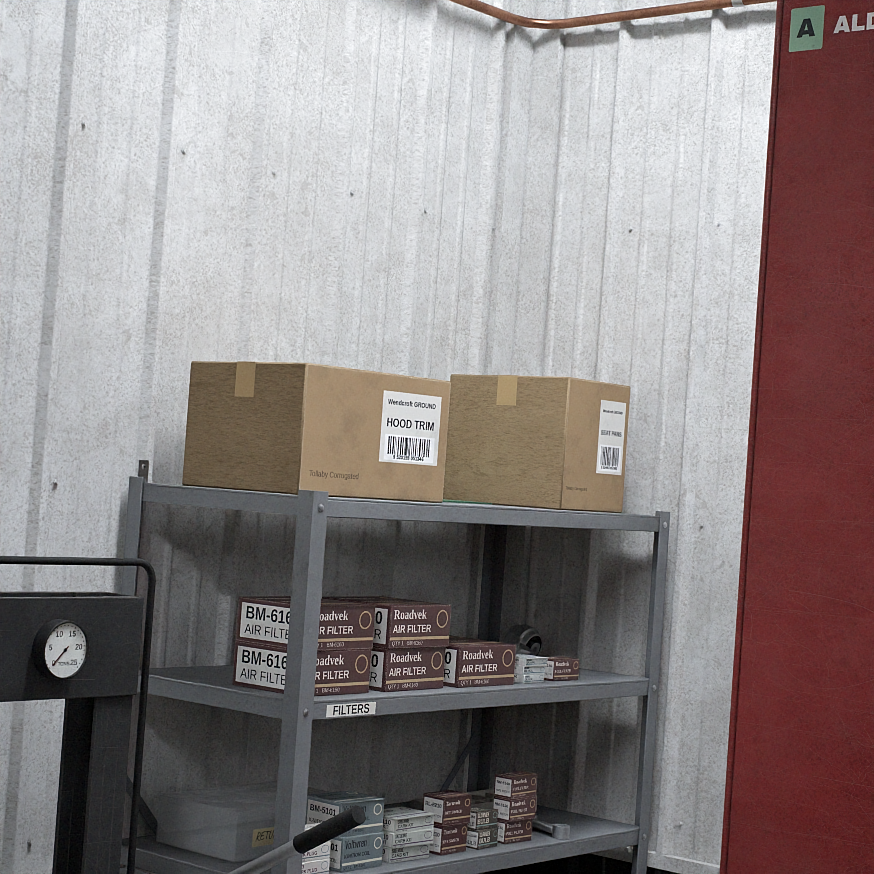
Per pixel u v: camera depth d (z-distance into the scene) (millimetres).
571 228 4080
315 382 3134
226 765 3546
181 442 3428
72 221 3220
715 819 3755
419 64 3892
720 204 3841
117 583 3326
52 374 3175
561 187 4102
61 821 2877
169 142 3358
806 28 1859
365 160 3777
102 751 2846
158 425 3385
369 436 3232
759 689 1845
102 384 3283
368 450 3232
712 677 3780
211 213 3465
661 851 3809
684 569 3825
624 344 3971
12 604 2696
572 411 3678
